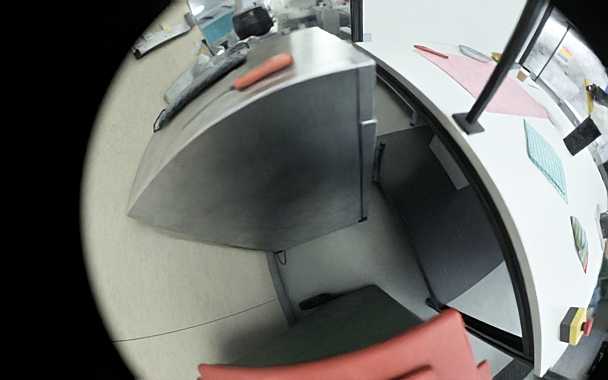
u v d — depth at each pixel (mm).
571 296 135
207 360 208
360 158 406
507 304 870
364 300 568
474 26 361
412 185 943
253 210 391
